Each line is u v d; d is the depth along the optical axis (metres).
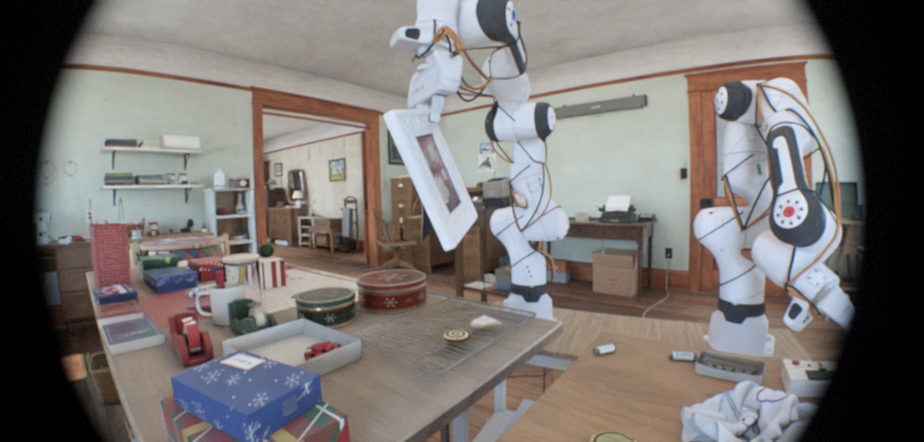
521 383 1.940
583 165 4.227
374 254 5.345
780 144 0.634
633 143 3.862
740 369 0.571
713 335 0.928
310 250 7.137
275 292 1.132
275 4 2.728
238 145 3.784
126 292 0.946
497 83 0.947
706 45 3.328
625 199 3.683
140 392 0.497
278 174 8.979
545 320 0.839
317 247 7.556
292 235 7.709
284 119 6.981
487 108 5.017
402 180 5.199
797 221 0.549
